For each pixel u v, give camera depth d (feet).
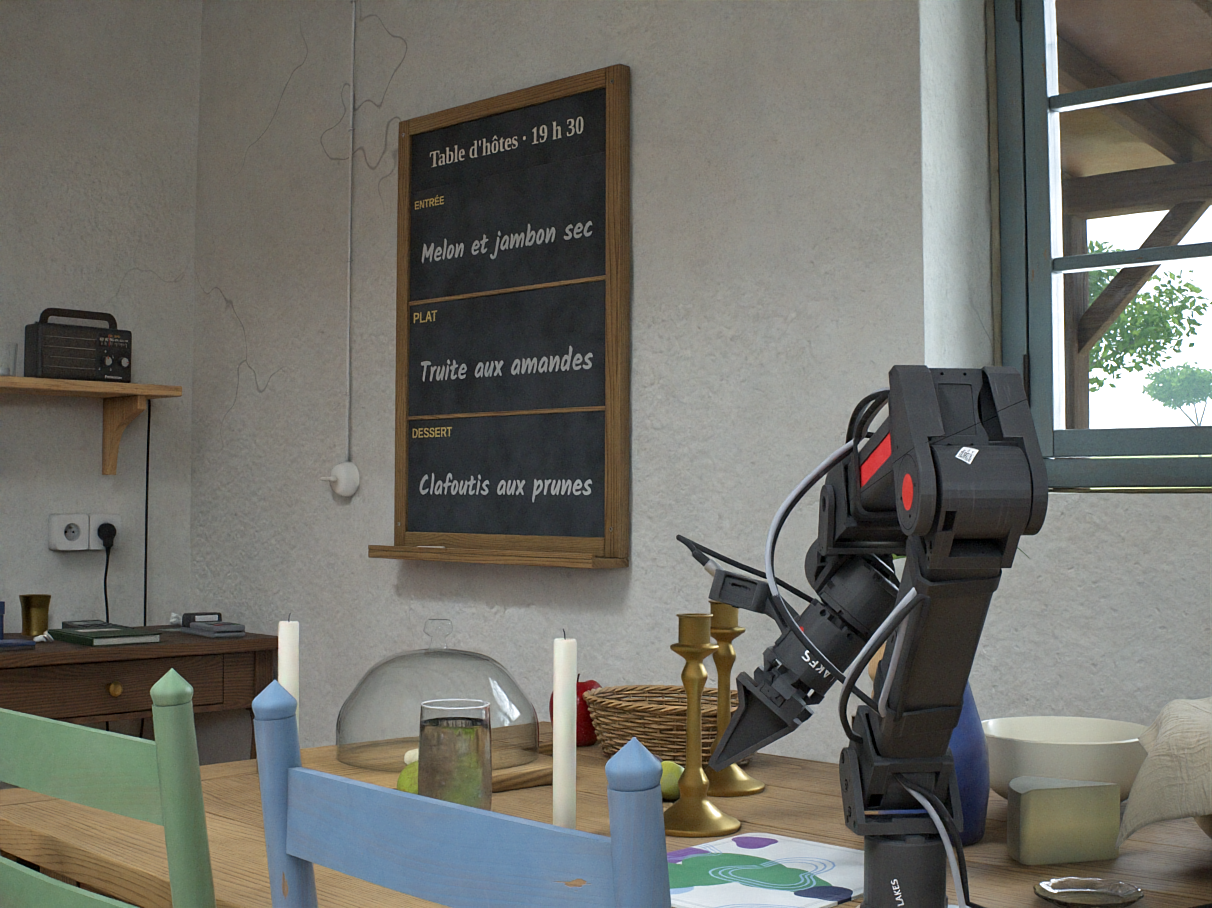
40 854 4.803
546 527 9.242
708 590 8.474
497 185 9.635
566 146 9.212
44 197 11.391
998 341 8.014
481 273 9.717
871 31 7.797
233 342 11.860
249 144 11.801
